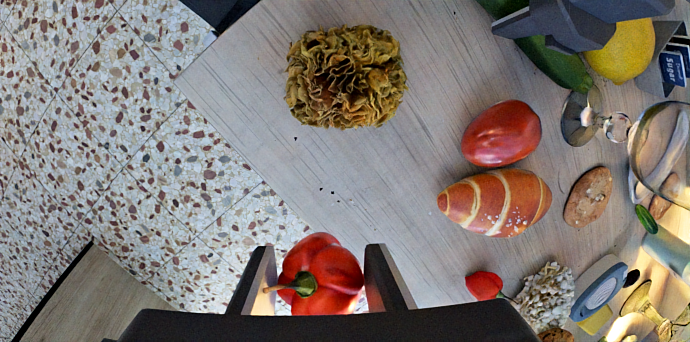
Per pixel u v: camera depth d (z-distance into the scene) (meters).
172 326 0.058
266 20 0.204
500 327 0.058
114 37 0.906
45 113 0.958
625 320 0.534
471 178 0.256
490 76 0.243
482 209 0.249
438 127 0.257
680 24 0.192
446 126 0.258
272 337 0.058
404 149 0.262
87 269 1.126
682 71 0.195
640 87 0.257
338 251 0.122
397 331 0.060
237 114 0.230
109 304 1.126
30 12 0.773
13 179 1.035
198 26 0.952
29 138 0.981
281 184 0.260
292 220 1.332
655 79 0.226
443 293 0.347
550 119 0.269
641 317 0.563
